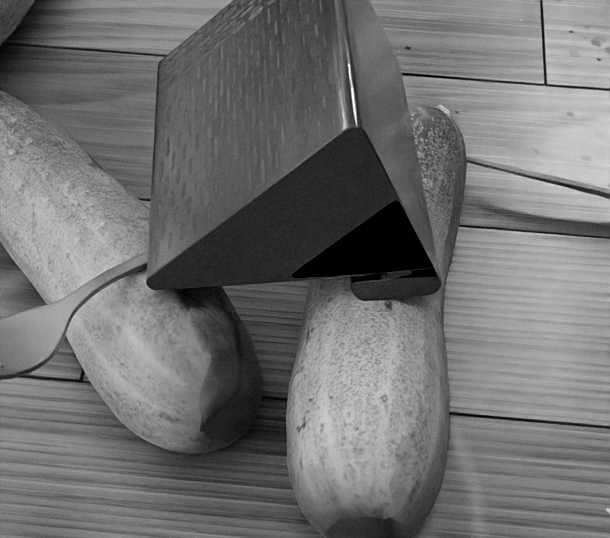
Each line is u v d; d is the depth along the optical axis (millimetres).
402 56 546
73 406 417
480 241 473
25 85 526
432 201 432
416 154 430
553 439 413
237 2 448
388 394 360
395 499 350
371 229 374
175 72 449
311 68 385
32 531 385
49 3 565
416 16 566
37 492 394
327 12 399
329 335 383
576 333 444
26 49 542
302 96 379
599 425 418
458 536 388
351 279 387
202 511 391
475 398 424
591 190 476
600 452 410
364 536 357
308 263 380
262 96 396
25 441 407
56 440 407
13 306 445
